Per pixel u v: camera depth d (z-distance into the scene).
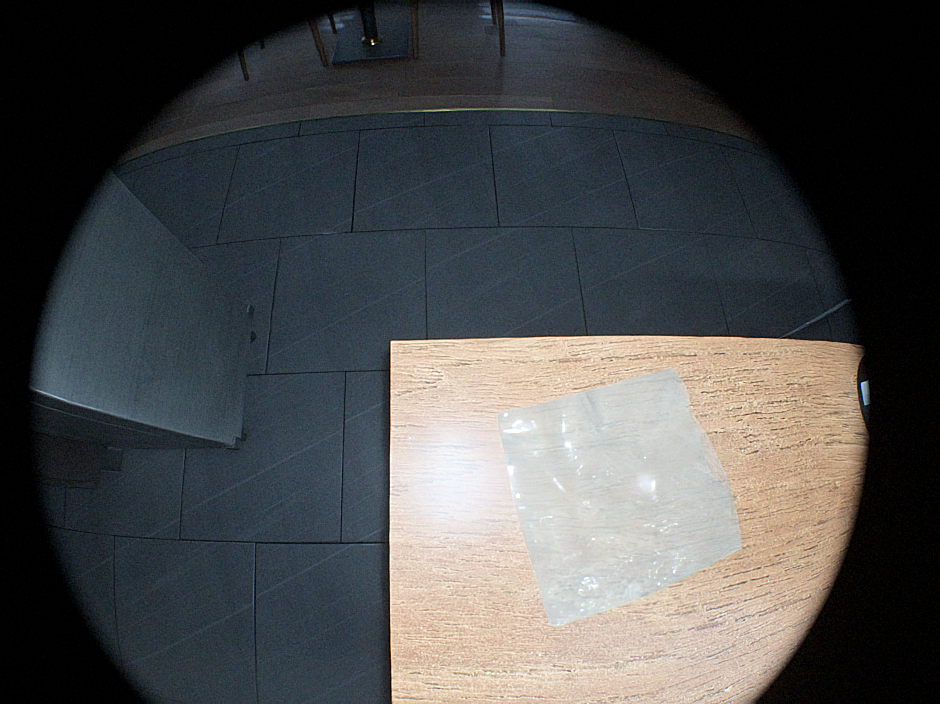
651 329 1.357
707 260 1.423
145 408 0.744
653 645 0.374
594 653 0.374
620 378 0.438
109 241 0.619
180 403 0.863
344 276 1.410
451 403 0.433
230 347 1.094
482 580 0.392
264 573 1.183
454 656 0.375
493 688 0.367
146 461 1.262
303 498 1.234
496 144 1.552
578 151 1.544
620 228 1.455
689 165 1.537
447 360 0.444
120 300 0.666
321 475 1.250
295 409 1.300
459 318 1.370
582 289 1.393
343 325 1.366
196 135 1.607
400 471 0.417
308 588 1.173
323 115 1.605
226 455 1.267
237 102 1.653
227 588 1.170
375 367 1.330
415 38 1.579
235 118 1.622
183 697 1.084
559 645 0.376
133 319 0.706
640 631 0.378
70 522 1.210
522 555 0.397
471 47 1.718
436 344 0.449
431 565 0.395
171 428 0.827
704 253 1.430
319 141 1.567
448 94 1.626
